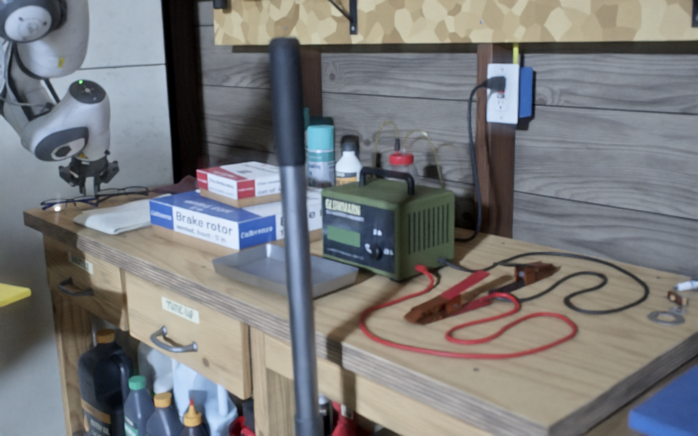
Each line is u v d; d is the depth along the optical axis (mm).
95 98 1465
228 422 1857
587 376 930
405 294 1235
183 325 1430
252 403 1550
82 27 1255
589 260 1383
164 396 1716
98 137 1543
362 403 1104
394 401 1052
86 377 1926
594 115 1465
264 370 1283
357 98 1945
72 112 1453
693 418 700
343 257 1372
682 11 1215
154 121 2224
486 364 971
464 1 1527
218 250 1473
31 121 1447
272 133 2236
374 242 1305
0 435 2050
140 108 2188
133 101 2170
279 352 1241
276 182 1556
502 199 1607
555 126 1532
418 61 1773
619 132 1433
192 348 1402
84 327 2018
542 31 1407
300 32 1917
